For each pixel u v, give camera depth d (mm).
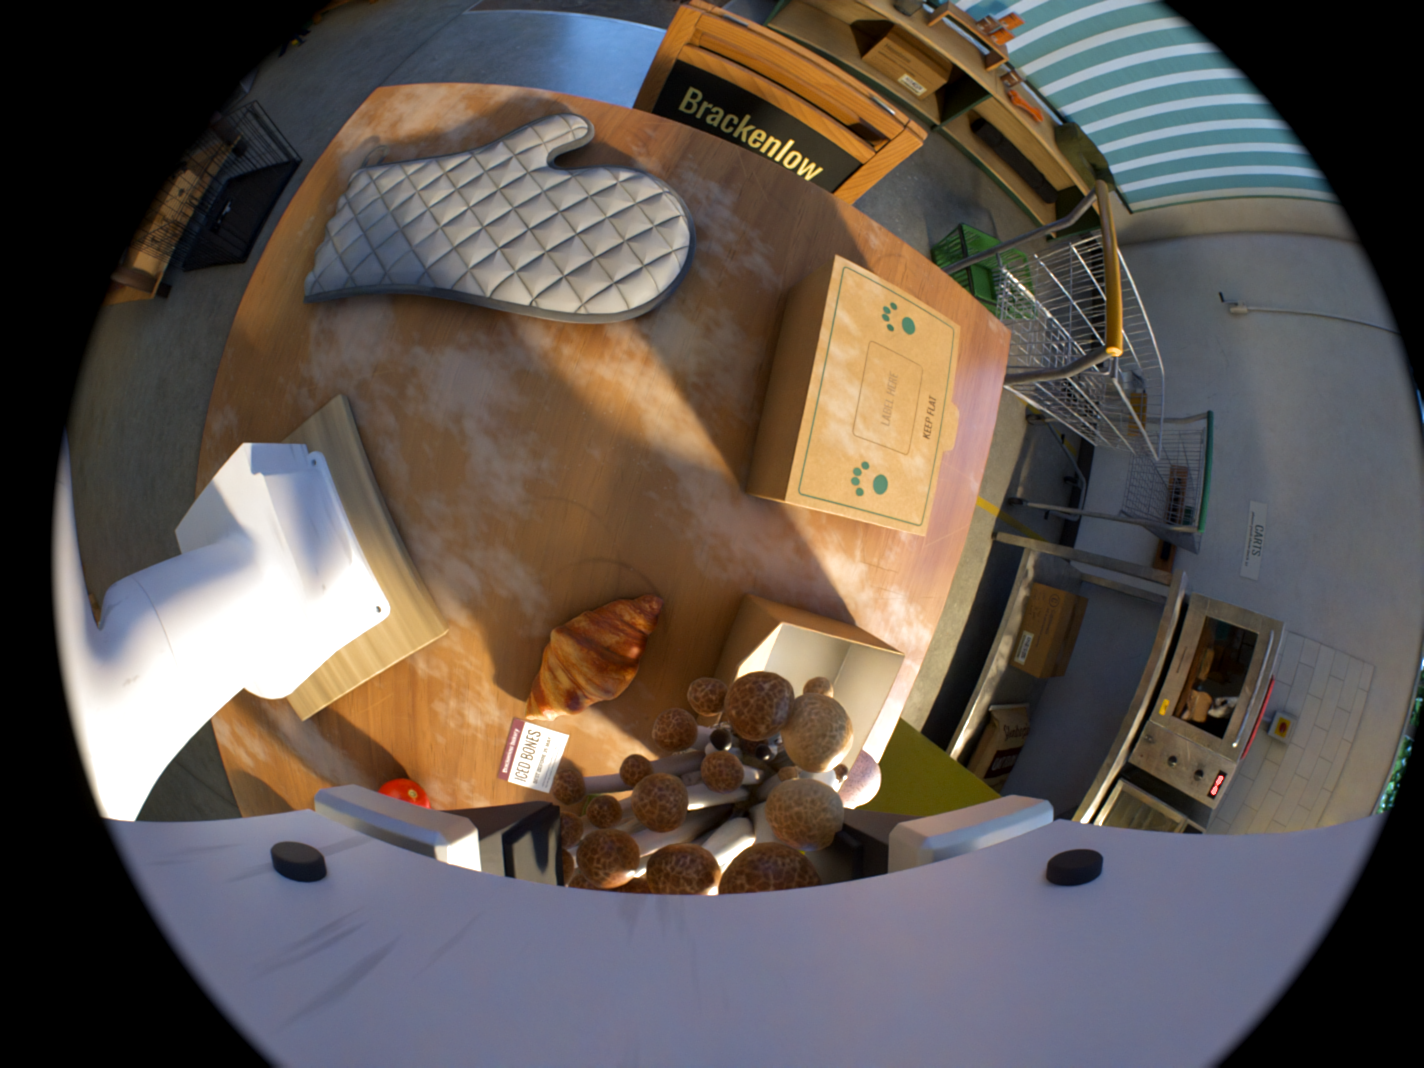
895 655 331
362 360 199
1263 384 798
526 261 208
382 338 202
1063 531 1929
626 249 228
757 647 191
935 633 1684
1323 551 522
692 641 329
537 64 659
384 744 251
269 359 159
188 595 68
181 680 53
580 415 268
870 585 379
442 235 180
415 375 219
